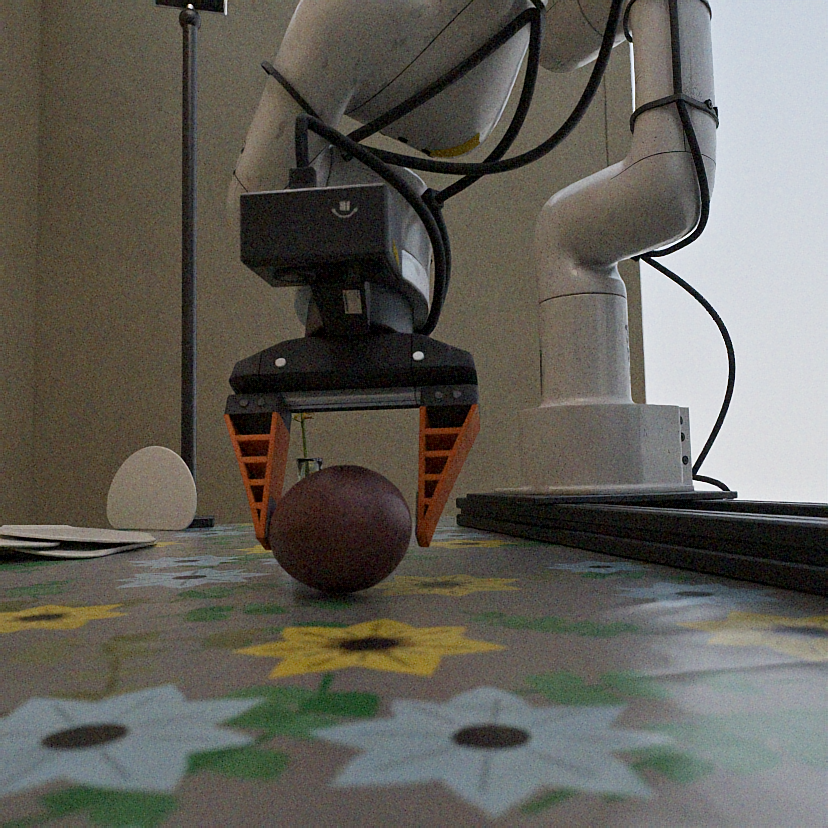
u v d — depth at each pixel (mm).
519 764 143
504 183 2857
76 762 149
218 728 167
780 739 153
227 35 2656
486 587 370
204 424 2530
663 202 604
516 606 315
